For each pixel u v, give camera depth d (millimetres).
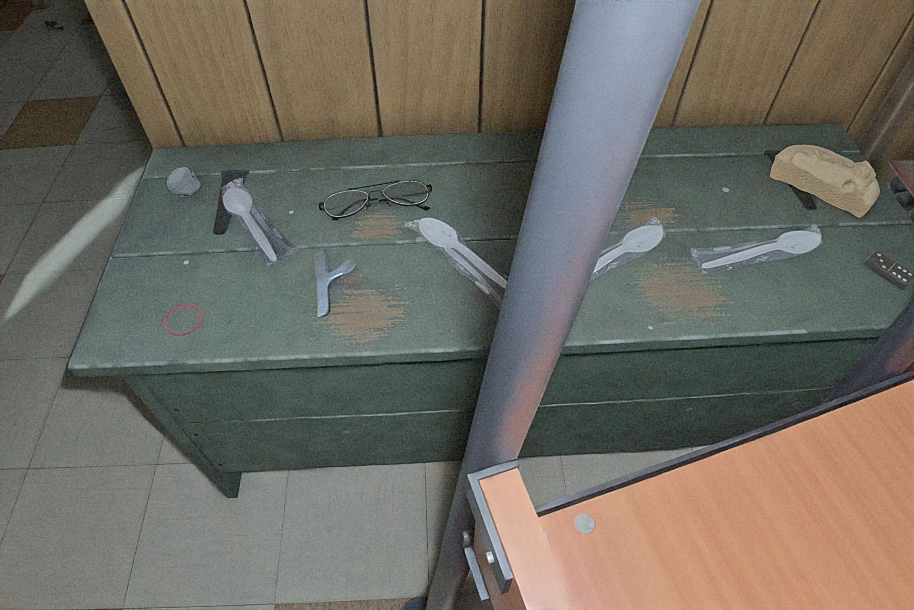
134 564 886
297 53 705
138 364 582
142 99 739
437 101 770
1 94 1691
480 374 687
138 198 731
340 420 760
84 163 1482
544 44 714
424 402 733
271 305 625
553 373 695
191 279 648
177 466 985
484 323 609
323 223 700
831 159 684
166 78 719
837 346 685
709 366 703
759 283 639
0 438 1014
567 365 682
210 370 595
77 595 857
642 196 726
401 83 746
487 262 660
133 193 1408
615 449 883
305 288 639
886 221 699
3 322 1172
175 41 682
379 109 776
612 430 829
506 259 663
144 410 1050
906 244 675
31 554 893
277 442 802
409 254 668
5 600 850
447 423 783
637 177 747
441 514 935
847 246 673
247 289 638
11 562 885
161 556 894
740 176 749
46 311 1189
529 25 694
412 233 688
